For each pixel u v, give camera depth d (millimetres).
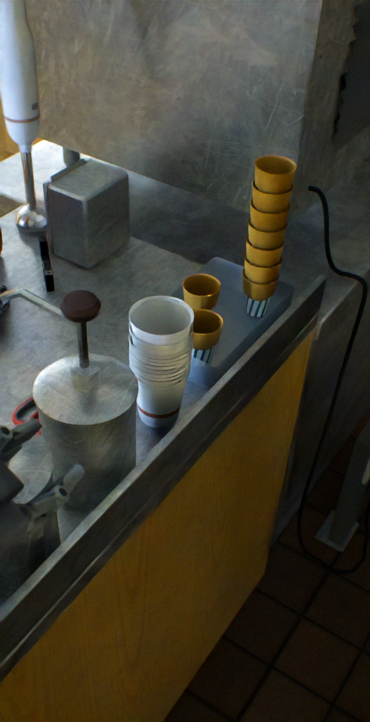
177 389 962
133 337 910
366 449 1691
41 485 732
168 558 1088
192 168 1349
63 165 1654
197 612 1364
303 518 2013
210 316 1087
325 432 1632
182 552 1134
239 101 1219
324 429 1627
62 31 1340
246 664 1699
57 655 880
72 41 1340
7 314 1185
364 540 1935
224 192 1339
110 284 1258
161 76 1276
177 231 1468
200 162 1332
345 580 1874
